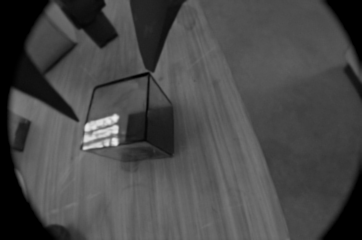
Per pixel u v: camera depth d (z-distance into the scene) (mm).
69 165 242
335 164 818
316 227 719
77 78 334
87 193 214
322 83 1029
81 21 279
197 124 213
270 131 1002
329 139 881
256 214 155
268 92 1113
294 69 1130
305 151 897
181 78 253
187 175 190
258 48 1292
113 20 400
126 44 333
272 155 942
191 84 243
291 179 860
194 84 242
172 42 295
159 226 174
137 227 179
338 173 793
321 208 752
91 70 330
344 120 894
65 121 288
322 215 735
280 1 1472
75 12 252
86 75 328
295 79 1097
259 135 1011
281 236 140
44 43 332
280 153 934
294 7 1392
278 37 1287
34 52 328
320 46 1148
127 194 199
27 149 292
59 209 214
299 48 1191
